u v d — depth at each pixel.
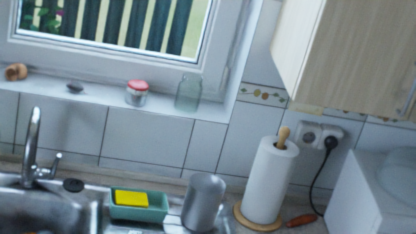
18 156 2.020
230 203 2.091
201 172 2.114
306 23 1.631
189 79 2.086
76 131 2.009
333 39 1.577
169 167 2.095
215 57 2.056
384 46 1.596
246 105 2.010
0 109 1.954
